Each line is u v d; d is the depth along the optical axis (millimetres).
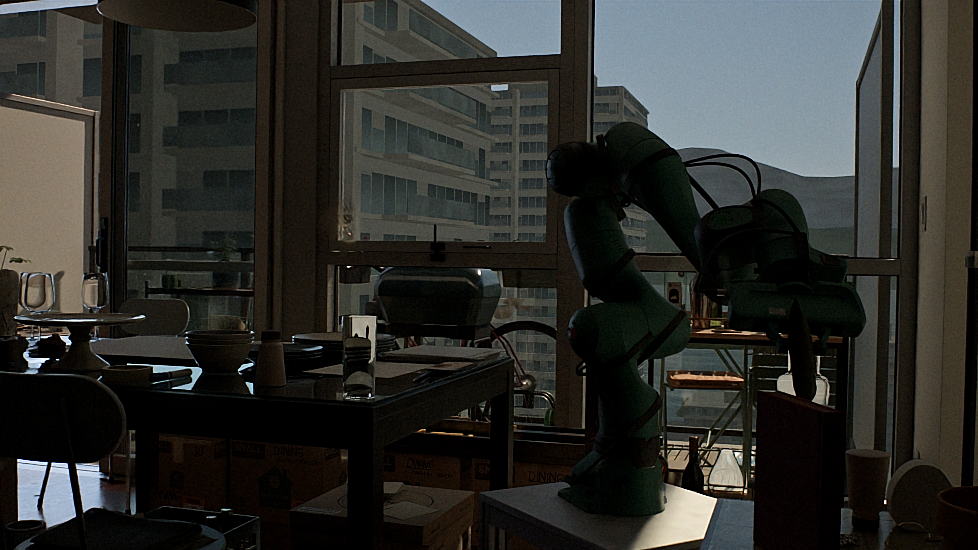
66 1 4503
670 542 1600
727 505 1502
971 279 1823
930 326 3004
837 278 1490
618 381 1767
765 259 1499
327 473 3666
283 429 1786
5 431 1676
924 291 3166
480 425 3752
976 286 1820
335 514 2330
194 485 3706
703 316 3292
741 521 1410
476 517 3453
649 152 1717
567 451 3333
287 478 3684
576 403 3752
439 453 3475
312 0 4057
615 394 1777
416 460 3521
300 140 4083
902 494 1356
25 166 6031
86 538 1662
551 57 3765
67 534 1852
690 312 3516
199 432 1843
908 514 1354
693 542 1616
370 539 1730
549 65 3768
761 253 1517
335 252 4064
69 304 6436
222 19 2523
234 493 3764
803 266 1469
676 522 1723
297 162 4089
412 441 3510
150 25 2493
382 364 2331
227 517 2710
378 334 2664
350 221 4028
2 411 1668
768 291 1459
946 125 2739
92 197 6622
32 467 4520
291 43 4091
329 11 4056
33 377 1628
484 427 3747
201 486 3697
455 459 3484
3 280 2618
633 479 1771
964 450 1832
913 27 3356
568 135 3747
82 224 6541
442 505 2432
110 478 4267
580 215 1895
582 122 3729
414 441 3508
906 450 3384
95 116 6612
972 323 1822
